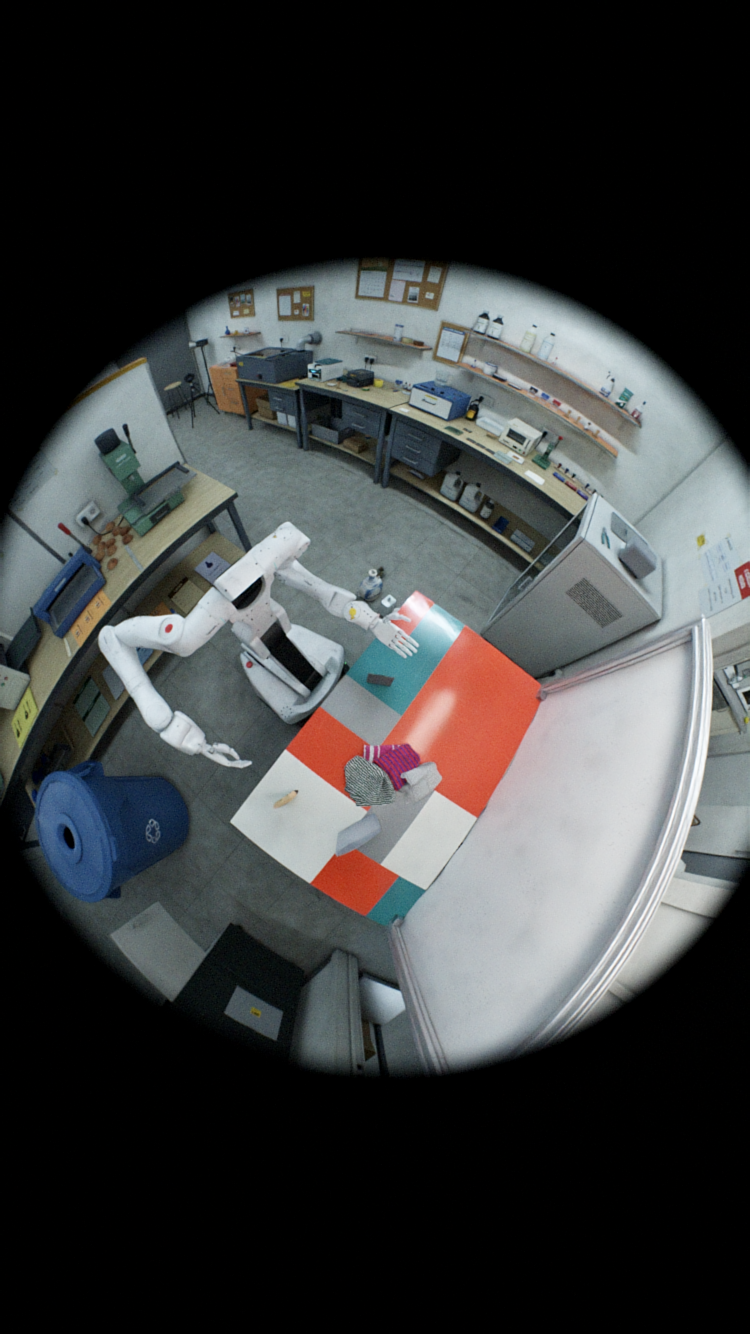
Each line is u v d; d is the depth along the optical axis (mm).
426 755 1096
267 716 1785
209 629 662
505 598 2156
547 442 1689
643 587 968
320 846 936
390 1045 1001
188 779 1568
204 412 2884
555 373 1142
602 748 668
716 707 1580
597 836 483
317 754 1042
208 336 1860
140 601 1730
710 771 1977
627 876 335
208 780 1593
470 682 1212
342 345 1710
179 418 2814
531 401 1462
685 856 1421
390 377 1892
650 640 642
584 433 1302
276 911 1383
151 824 1072
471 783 1083
